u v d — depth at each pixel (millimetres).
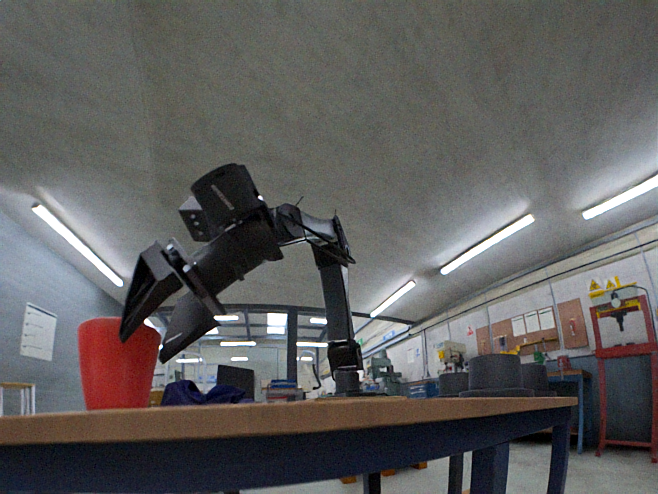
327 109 683
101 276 1587
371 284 3397
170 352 216
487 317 3299
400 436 231
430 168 1181
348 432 206
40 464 79
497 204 1440
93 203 727
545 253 1980
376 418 196
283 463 182
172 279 144
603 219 1075
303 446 189
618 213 921
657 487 628
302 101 608
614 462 1193
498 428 310
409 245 2351
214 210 152
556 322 2198
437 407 226
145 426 118
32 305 804
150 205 1047
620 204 828
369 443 215
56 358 1214
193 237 221
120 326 137
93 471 107
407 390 5728
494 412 273
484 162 1003
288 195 1469
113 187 709
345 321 499
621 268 1225
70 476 94
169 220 1319
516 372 414
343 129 848
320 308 4251
